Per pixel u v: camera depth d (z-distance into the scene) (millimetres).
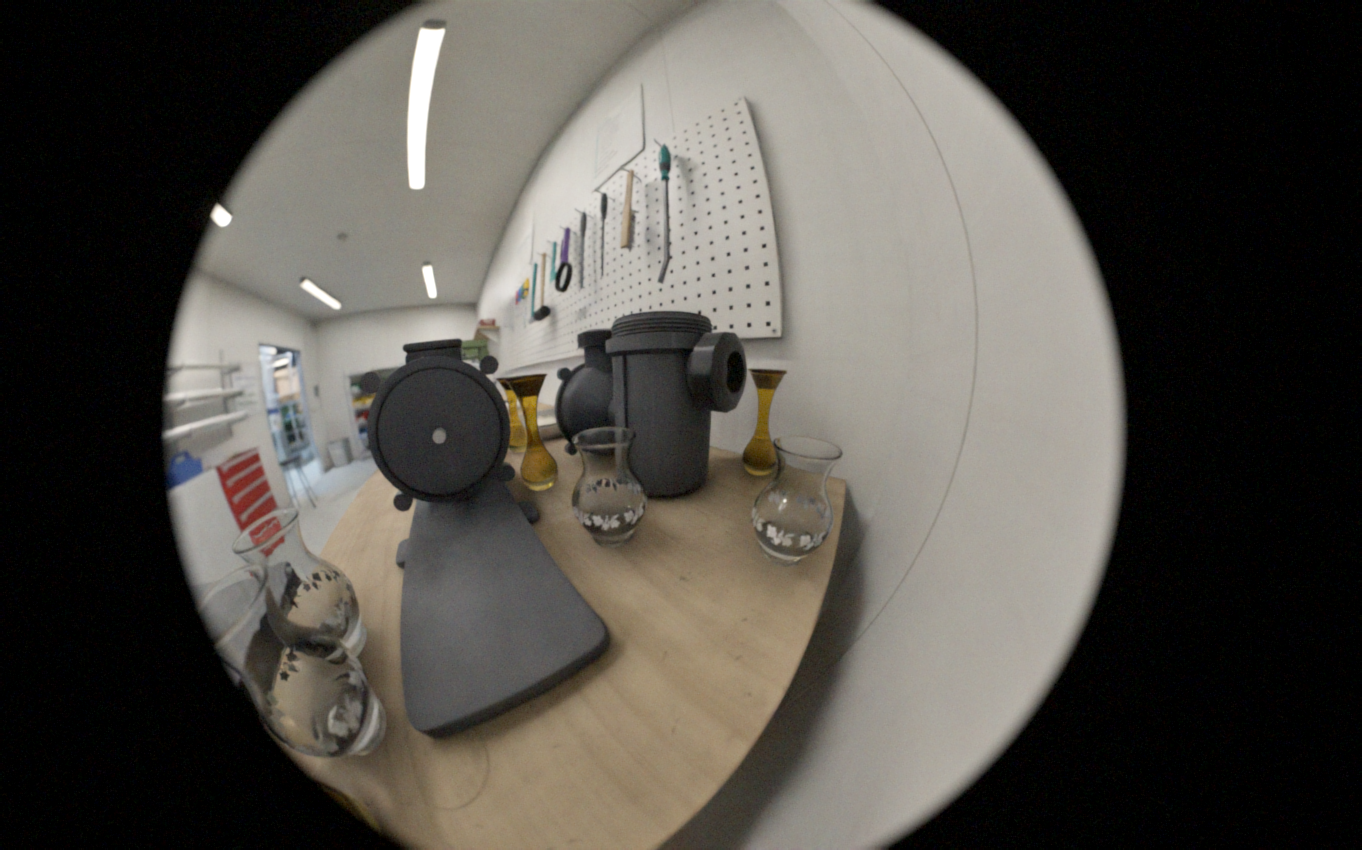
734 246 370
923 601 73
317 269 793
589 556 220
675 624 146
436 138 476
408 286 2205
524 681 83
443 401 226
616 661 117
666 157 351
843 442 332
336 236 660
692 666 112
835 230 248
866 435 300
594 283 719
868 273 237
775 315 357
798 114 174
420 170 614
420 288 2417
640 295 580
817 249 283
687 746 61
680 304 498
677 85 280
